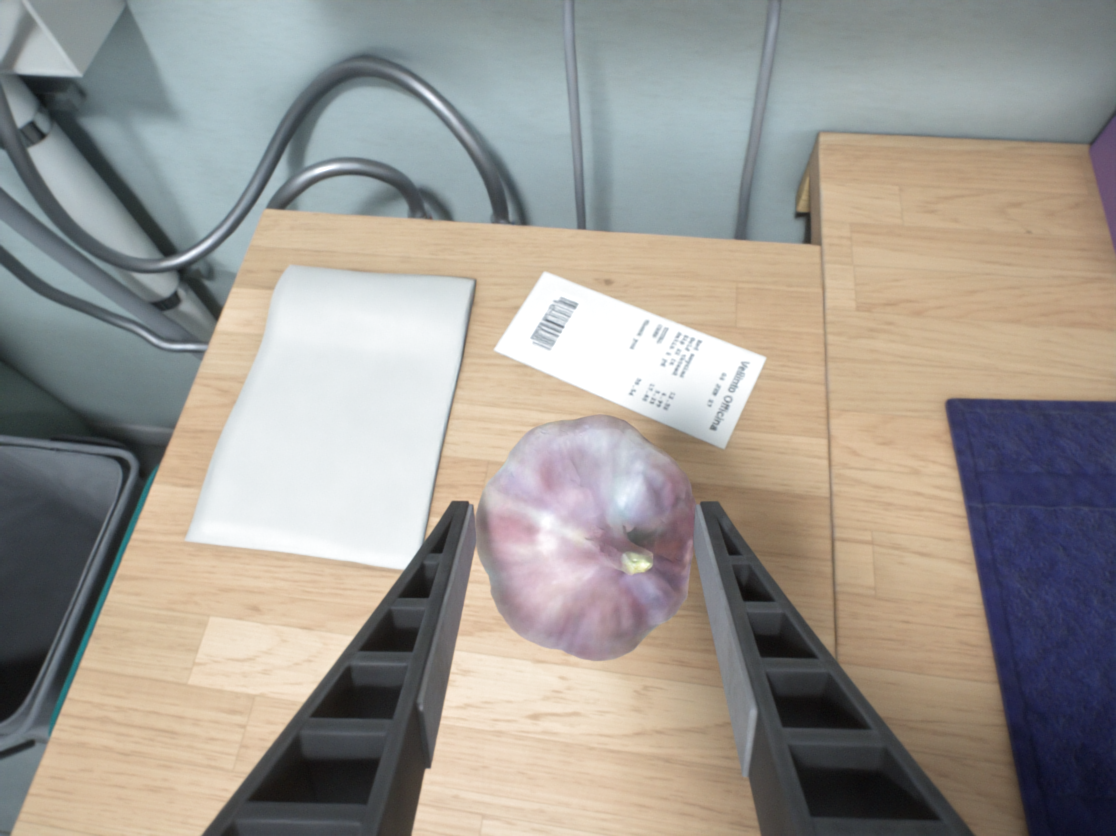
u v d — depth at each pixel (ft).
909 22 1.740
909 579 1.470
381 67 1.975
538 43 1.931
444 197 2.507
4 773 4.216
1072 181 1.897
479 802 1.341
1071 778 1.284
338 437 1.686
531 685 1.427
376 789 0.319
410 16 1.914
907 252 1.831
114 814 1.373
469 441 1.675
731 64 1.905
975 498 1.522
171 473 1.690
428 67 2.047
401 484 1.622
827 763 0.340
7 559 3.297
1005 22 1.708
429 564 0.474
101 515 3.835
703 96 2.003
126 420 4.856
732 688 0.401
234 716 1.438
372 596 1.528
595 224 2.519
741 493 1.575
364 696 0.401
